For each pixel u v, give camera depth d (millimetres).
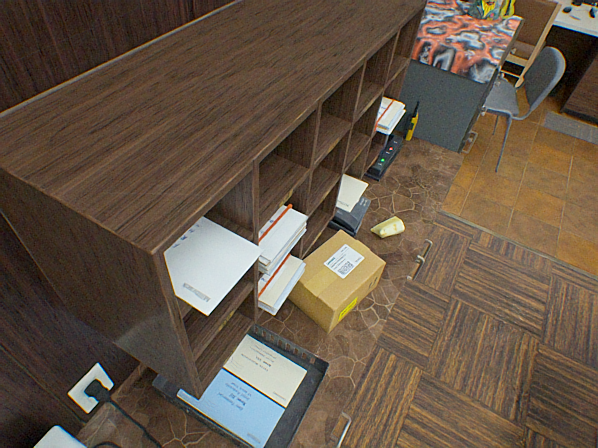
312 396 1004
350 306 1124
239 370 1029
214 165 409
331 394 1016
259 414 962
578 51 3929
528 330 2222
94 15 485
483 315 2260
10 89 437
